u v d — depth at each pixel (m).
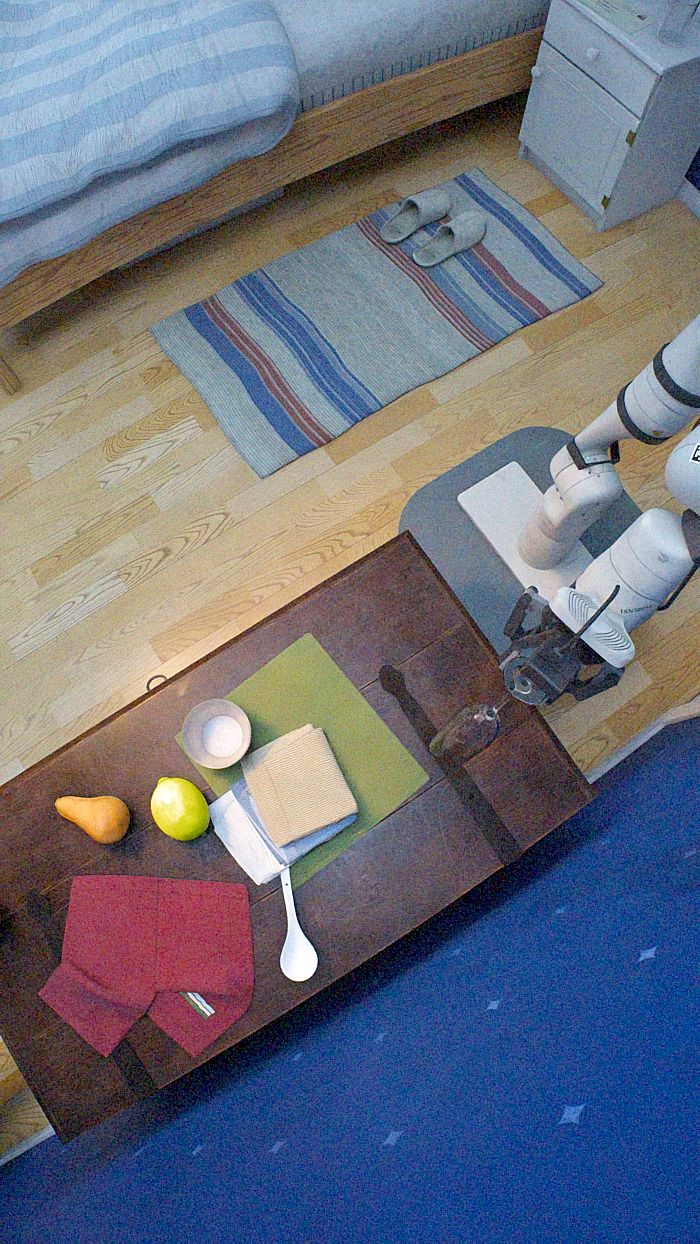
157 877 0.953
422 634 1.052
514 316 1.795
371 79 1.532
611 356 1.778
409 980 0.912
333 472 1.676
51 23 1.260
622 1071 0.406
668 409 0.806
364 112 1.583
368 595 1.068
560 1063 0.465
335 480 1.670
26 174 1.200
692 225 1.921
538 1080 0.461
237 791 0.975
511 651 0.754
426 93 1.627
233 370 1.746
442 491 1.339
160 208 1.512
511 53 1.640
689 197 1.910
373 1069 0.673
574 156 1.758
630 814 0.994
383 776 0.994
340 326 1.785
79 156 1.226
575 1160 0.349
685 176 1.886
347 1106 0.616
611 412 0.889
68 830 0.970
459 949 0.909
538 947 0.728
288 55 1.296
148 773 0.994
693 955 0.488
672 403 0.796
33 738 1.501
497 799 0.988
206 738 1.002
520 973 0.688
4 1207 0.904
